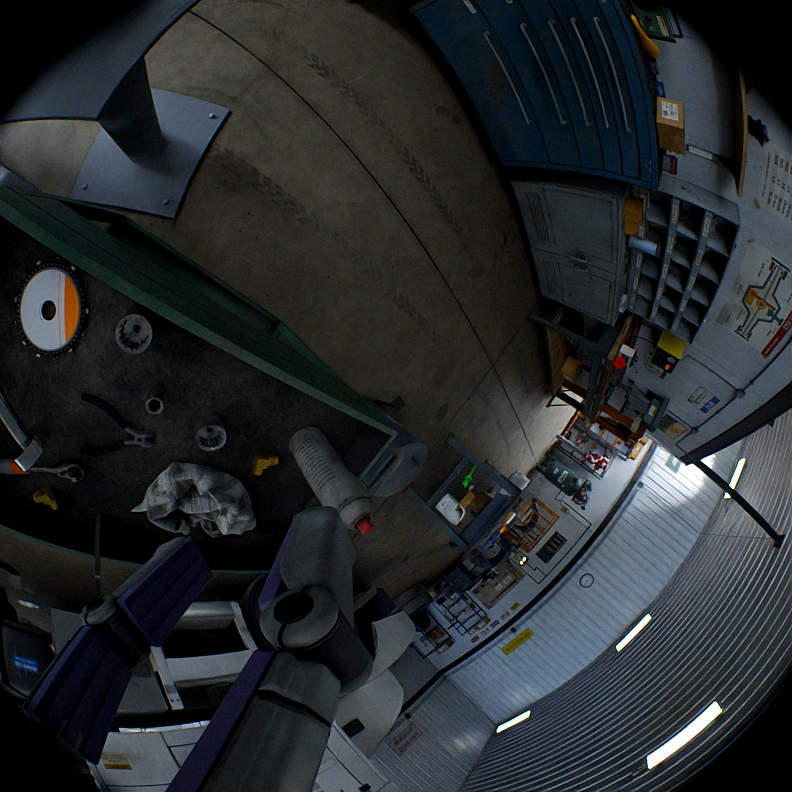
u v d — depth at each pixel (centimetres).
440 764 259.3
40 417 15.4
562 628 512.2
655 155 44.2
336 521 6.2
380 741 117.7
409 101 77.7
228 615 122.9
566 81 41.7
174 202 58.0
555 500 680.5
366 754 96.8
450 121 93.2
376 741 113.8
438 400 214.0
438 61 63.7
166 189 53.4
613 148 57.5
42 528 15.3
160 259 57.5
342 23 36.2
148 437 28.1
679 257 92.3
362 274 121.3
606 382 212.2
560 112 58.8
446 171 111.6
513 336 237.9
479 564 496.6
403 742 313.3
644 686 172.3
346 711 134.5
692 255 86.3
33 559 49.0
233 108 48.4
